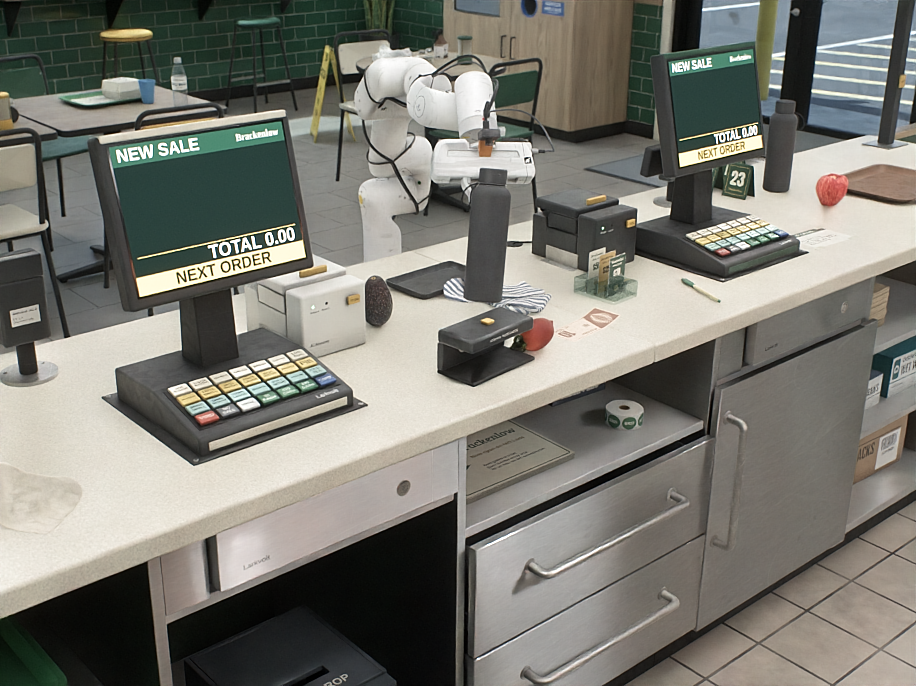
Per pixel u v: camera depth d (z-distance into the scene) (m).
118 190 1.770
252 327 2.253
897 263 2.794
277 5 9.141
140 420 1.910
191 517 1.641
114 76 7.740
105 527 1.614
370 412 1.956
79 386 2.039
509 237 2.862
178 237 1.837
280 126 1.942
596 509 2.288
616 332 2.297
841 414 2.853
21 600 1.493
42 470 1.761
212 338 1.964
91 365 2.123
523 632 2.256
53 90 8.172
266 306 2.194
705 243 2.641
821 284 2.587
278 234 1.952
